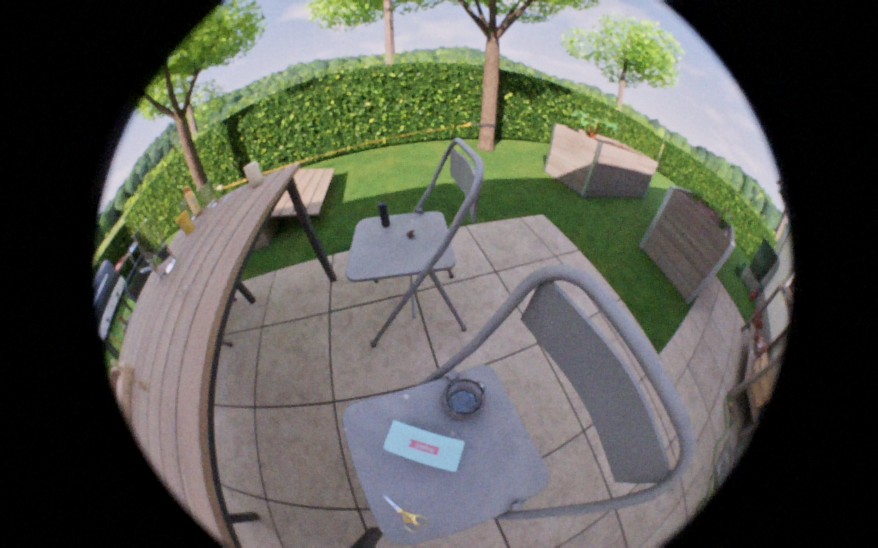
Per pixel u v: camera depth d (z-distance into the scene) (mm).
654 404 625
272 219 1600
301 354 901
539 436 663
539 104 3326
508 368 888
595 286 205
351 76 2202
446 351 953
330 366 878
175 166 1389
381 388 826
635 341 156
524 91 3066
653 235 1334
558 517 376
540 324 317
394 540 181
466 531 391
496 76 2219
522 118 3536
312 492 448
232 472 354
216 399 605
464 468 310
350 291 1187
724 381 459
